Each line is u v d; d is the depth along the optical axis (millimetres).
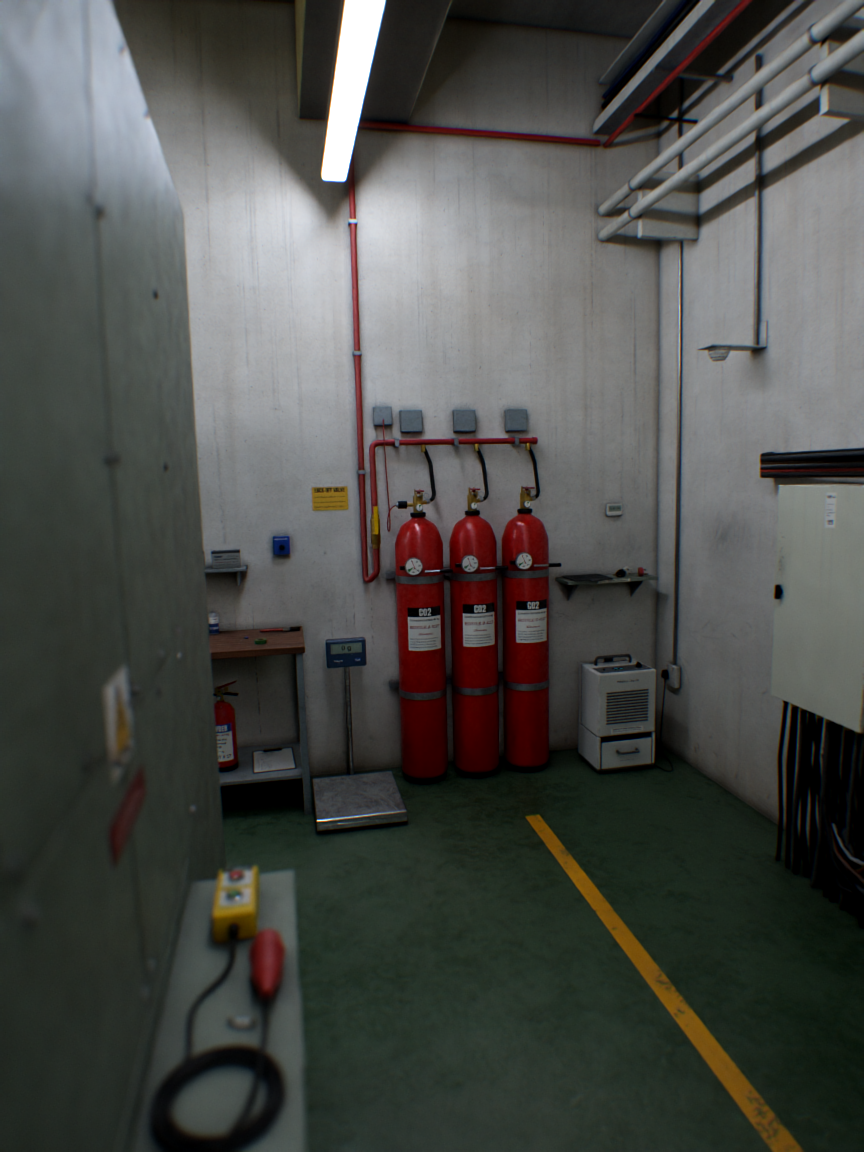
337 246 3856
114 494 929
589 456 4292
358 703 4199
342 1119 1880
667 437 4265
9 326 577
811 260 3013
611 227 3953
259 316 3822
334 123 3011
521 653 4056
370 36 2403
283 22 3655
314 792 3777
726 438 3693
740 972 2406
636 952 2537
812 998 2263
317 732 4171
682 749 4274
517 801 3788
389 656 4200
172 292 1564
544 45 3936
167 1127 799
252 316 3815
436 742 4012
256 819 3653
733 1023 2175
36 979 554
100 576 836
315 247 3834
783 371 3236
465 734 4068
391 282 3937
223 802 3858
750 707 3608
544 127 3994
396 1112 1899
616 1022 2204
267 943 1084
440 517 4157
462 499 4170
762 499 3437
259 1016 996
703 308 3821
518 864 3162
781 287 3210
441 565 3941
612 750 4086
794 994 2286
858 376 2805
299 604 4058
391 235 3905
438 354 4038
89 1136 648
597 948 2569
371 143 3822
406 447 4068
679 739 4303
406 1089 1975
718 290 3679
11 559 562
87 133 848
